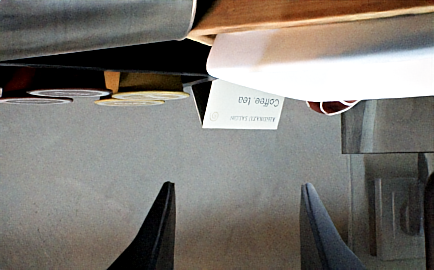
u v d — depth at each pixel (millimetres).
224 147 621
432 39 177
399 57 181
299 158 663
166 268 172
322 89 294
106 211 564
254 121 552
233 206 624
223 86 516
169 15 187
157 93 426
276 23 191
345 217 688
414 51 178
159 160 589
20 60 369
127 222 573
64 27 177
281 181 651
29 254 532
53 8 172
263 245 639
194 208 604
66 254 546
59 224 544
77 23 177
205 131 612
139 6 182
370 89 290
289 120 658
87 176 557
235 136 628
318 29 192
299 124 664
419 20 179
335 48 188
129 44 195
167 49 422
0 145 524
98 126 563
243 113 540
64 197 547
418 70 279
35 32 174
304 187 185
